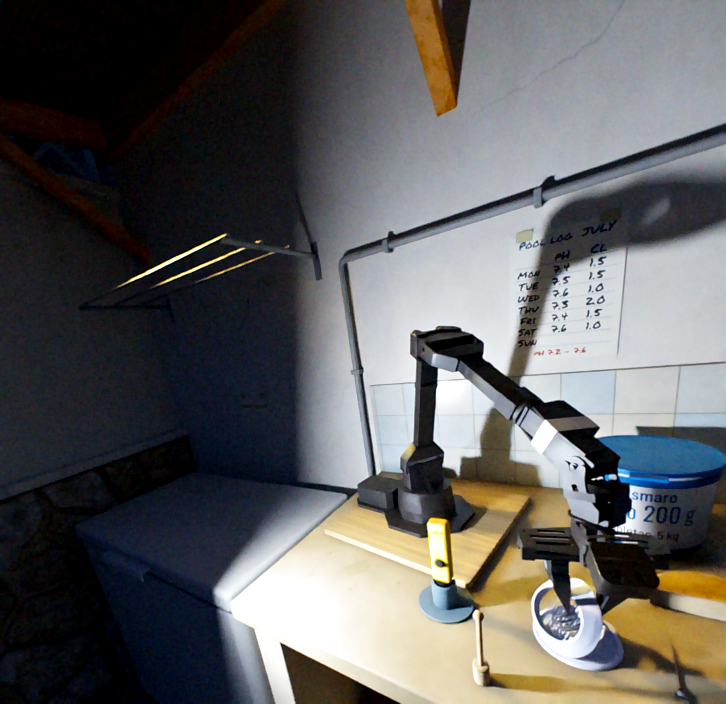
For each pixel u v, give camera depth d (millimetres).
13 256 1246
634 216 663
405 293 949
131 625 1260
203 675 1002
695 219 622
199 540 1010
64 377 1378
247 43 976
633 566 330
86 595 1425
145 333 1633
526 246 767
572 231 717
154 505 1323
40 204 1305
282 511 1105
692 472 536
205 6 963
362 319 1044
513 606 550
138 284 1603
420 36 668
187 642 990
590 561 353
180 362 1630
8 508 1227
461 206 813
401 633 534
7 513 1225
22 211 1263
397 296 964
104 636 1499
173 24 1011
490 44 699
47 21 918
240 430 1539
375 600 608
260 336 1296
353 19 817
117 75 1147
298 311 1165
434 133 798
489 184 771
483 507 821
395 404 1062
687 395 693
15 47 969
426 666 476
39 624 1302
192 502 1293
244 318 1313
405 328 979
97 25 958
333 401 1201
